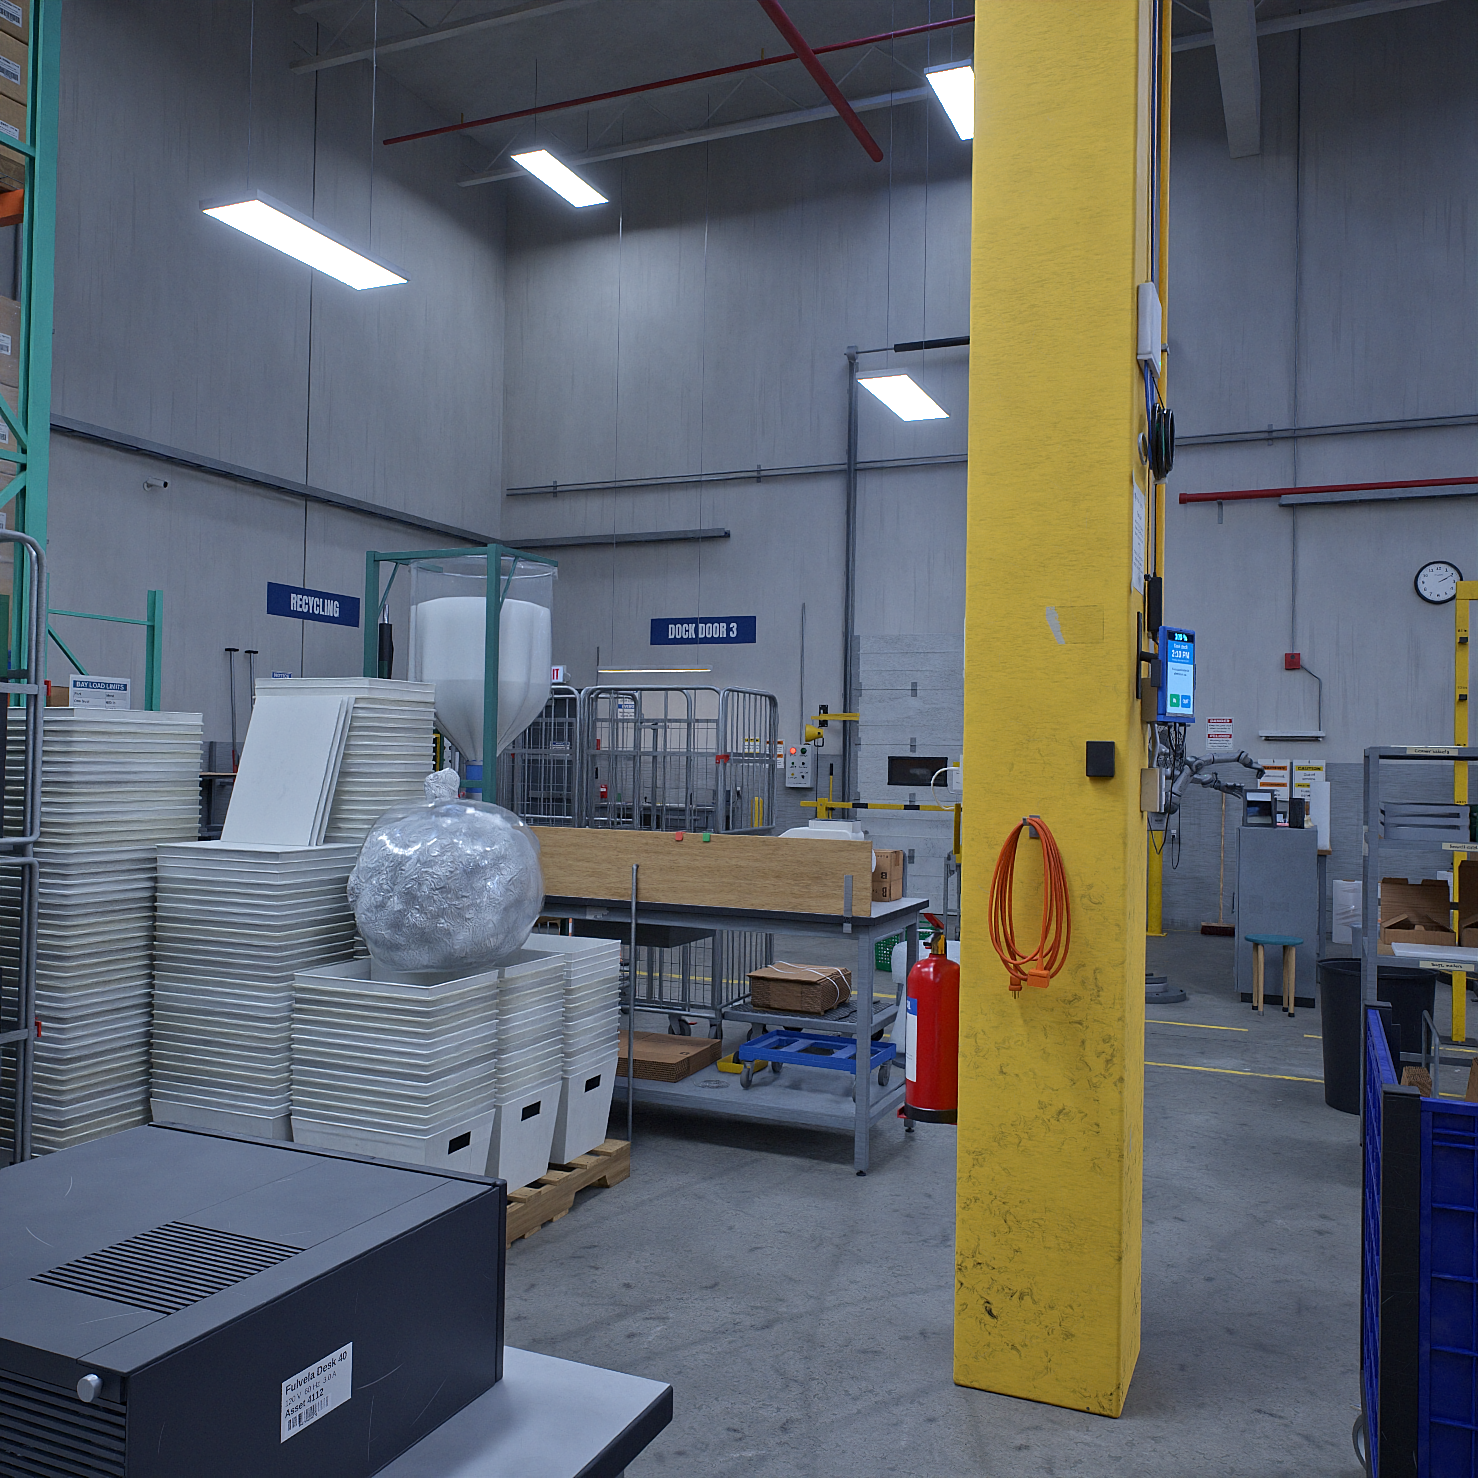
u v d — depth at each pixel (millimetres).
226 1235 983
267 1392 869
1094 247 2962
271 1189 1088
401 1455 999
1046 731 2980
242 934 3721
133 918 3851
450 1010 3599
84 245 9620
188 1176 1117
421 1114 3510
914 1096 3196
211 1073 3754
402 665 13023
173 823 3981
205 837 10729
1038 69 3023
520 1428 1042
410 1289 1006
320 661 11948
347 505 12180
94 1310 848
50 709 3700
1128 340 2928
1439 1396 1930
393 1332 988
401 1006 3538
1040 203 3014
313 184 11819
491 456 14390
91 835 3719
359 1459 954
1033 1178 2968
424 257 13277
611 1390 1107
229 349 10912
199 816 4065
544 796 14385
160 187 10245
